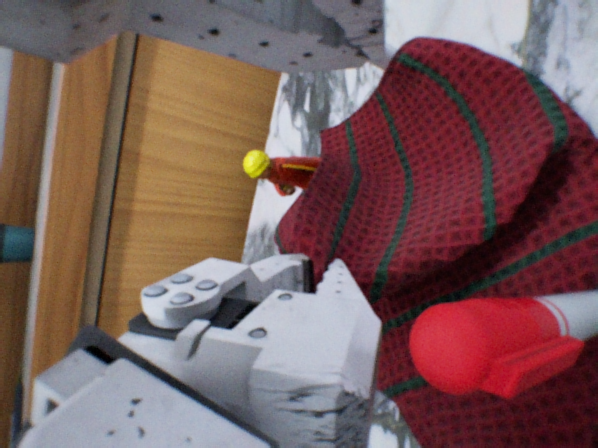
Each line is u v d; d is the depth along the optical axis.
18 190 0.755
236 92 0.439
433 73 0.202
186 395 0.063
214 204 0.460
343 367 0.075
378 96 0.250
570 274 0.146
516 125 0.168
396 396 0.198
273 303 0.102
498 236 0.178
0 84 0.705
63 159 0.339
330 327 0.090
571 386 0.140
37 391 0.052
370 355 0.087
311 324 0.091
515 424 0.147
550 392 0.144
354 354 0.082
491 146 0.181
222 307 0.108
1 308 0.790
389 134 0.243
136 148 0.389
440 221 0.173
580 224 0.148
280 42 0.070
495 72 0.179
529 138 0.156
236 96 0.440
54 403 0.054
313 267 0.163
